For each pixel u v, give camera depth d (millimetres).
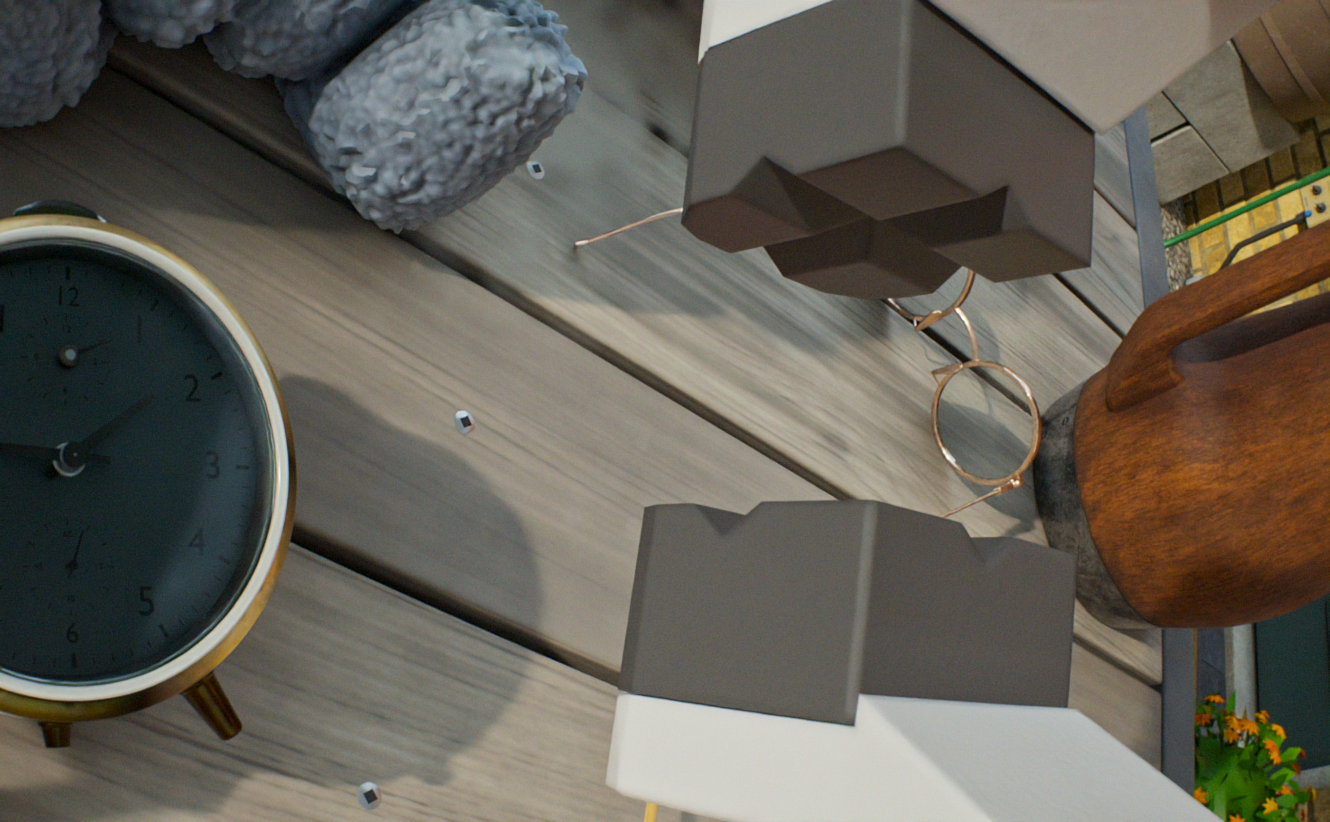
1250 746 1465
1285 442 401
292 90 291
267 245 289
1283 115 2382
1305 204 2424
